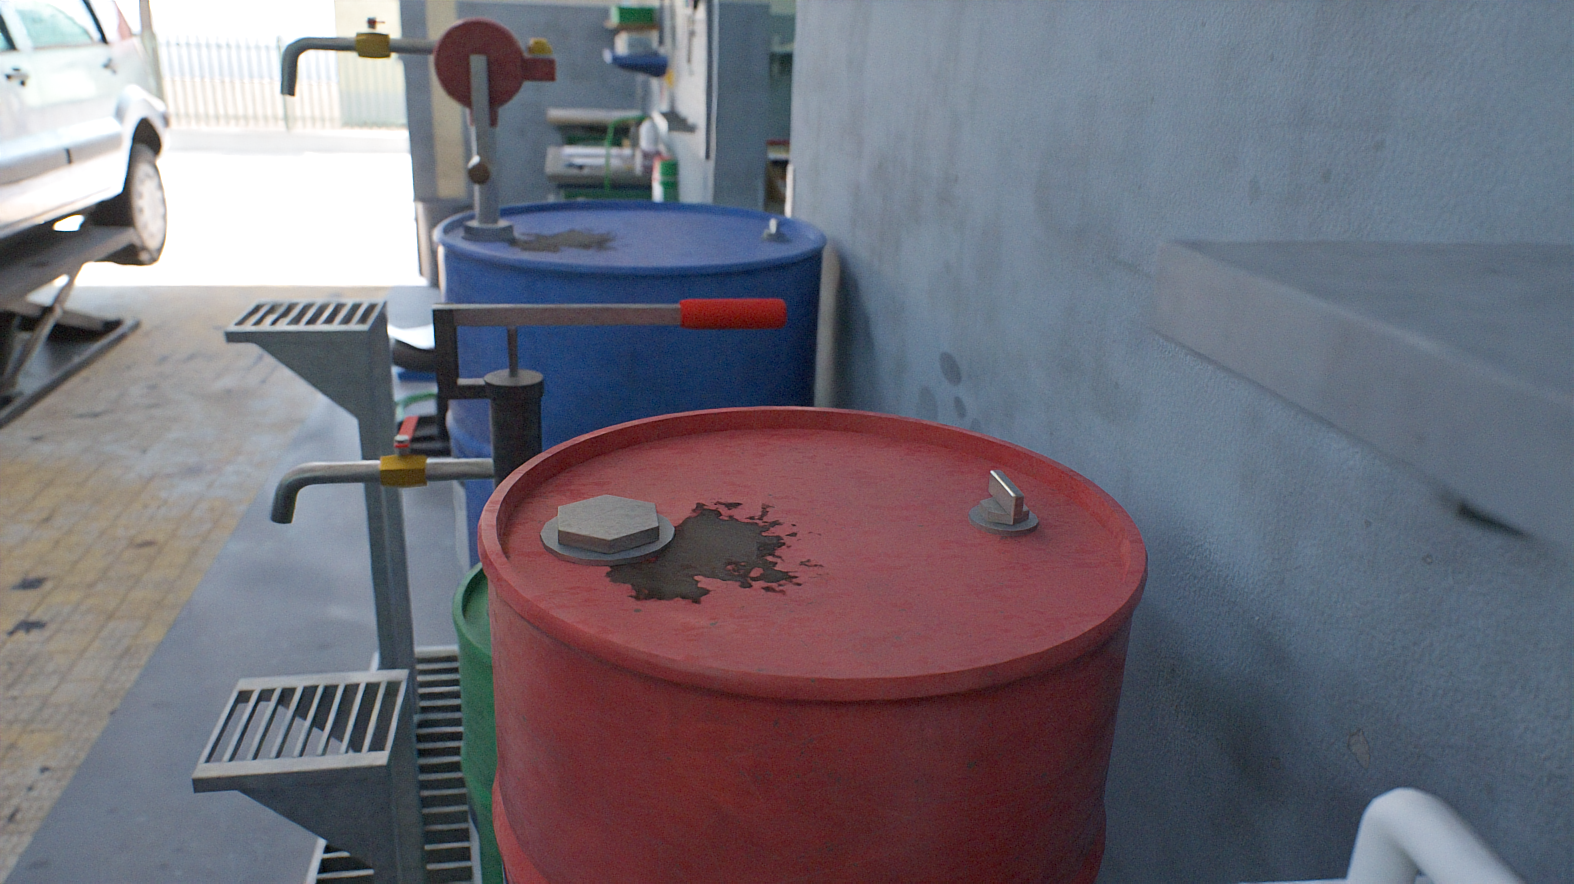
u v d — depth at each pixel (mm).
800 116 2062
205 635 2798
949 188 1256
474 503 1693
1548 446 221
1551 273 337
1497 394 233
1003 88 1092
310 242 7454
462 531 1757
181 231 7634
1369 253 357
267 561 3181
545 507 733
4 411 4087
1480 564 526
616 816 587
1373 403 270
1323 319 287
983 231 1154
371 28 1583
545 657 590
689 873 578
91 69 5123
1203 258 342
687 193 4132
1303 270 326
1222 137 726
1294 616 665
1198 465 764
